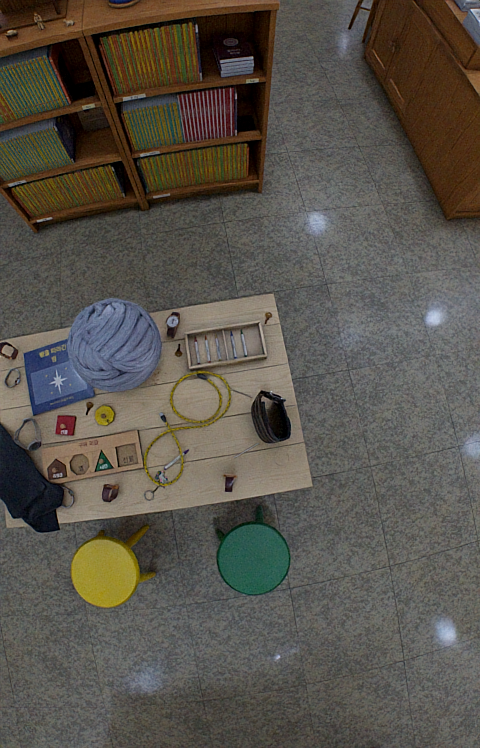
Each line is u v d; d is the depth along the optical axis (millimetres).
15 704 1257
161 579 1403
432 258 1738
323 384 1590
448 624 1321
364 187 1849
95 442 1018
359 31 2239
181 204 1835
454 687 1247
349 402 1568
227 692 1281
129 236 1793
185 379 1072
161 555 1427
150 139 1424
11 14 938
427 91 1640
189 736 1230
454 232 1777
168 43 1031
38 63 998
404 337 1636
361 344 1631
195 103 1289
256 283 1714
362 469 1497
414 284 1703
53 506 968
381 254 1745
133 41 1002
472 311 1664
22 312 1704
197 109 1318
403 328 1647
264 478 999
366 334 1643
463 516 1434
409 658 1292
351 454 1513
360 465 1501
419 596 1358
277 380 1066
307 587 1385
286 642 1330
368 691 1264
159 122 1347
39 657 1315
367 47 2058
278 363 1078
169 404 1054
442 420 1539
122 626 1354
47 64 1010
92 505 987
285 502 1472
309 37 2211
